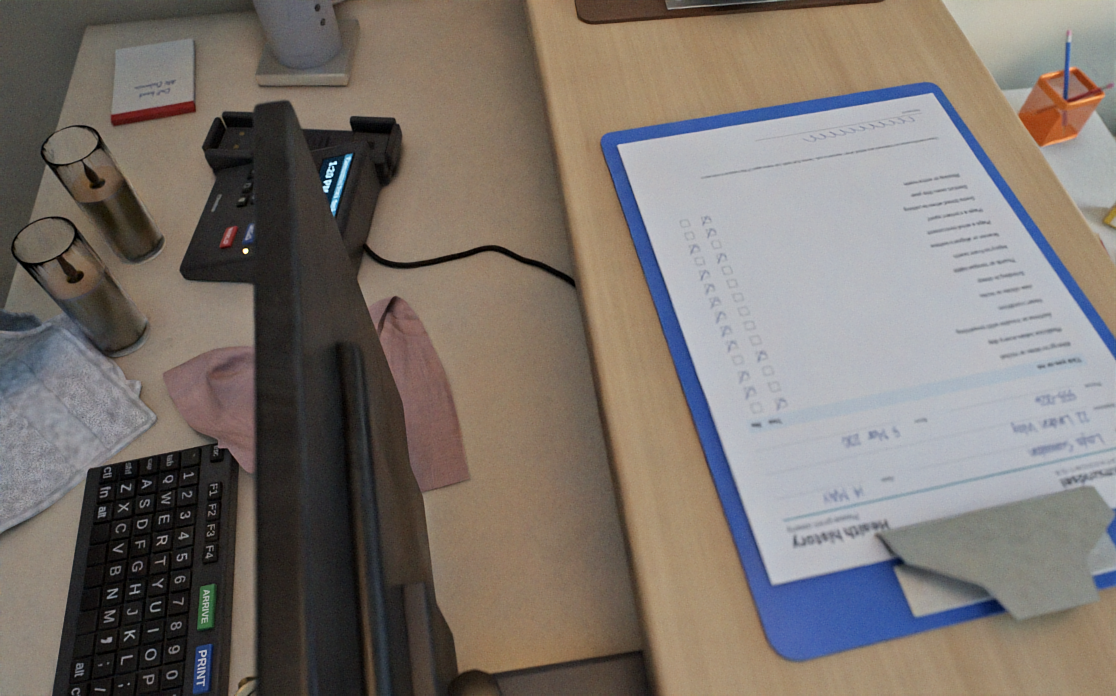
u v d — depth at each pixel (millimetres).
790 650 337
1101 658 337
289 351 327
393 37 1104
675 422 399
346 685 300
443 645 426
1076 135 1347
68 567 709
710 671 336
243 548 716
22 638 677
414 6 1141
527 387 802
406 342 825
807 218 464
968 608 346
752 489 374
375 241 907
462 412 788
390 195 945
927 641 342
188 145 994
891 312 428
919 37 559
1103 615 347
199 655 645
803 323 425
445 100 1033
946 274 441
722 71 542
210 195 919
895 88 526
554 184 951
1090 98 1272
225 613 670
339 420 381
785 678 334
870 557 356
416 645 384
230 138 957
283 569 278
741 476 378
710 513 373
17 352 767
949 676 334
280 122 400
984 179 479
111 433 772
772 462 382
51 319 847
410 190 949
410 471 529
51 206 941
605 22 570
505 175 960
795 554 357
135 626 661
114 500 727
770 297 434
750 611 349
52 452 760
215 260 851
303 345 333
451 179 958
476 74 1060
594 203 479
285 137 395
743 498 372
